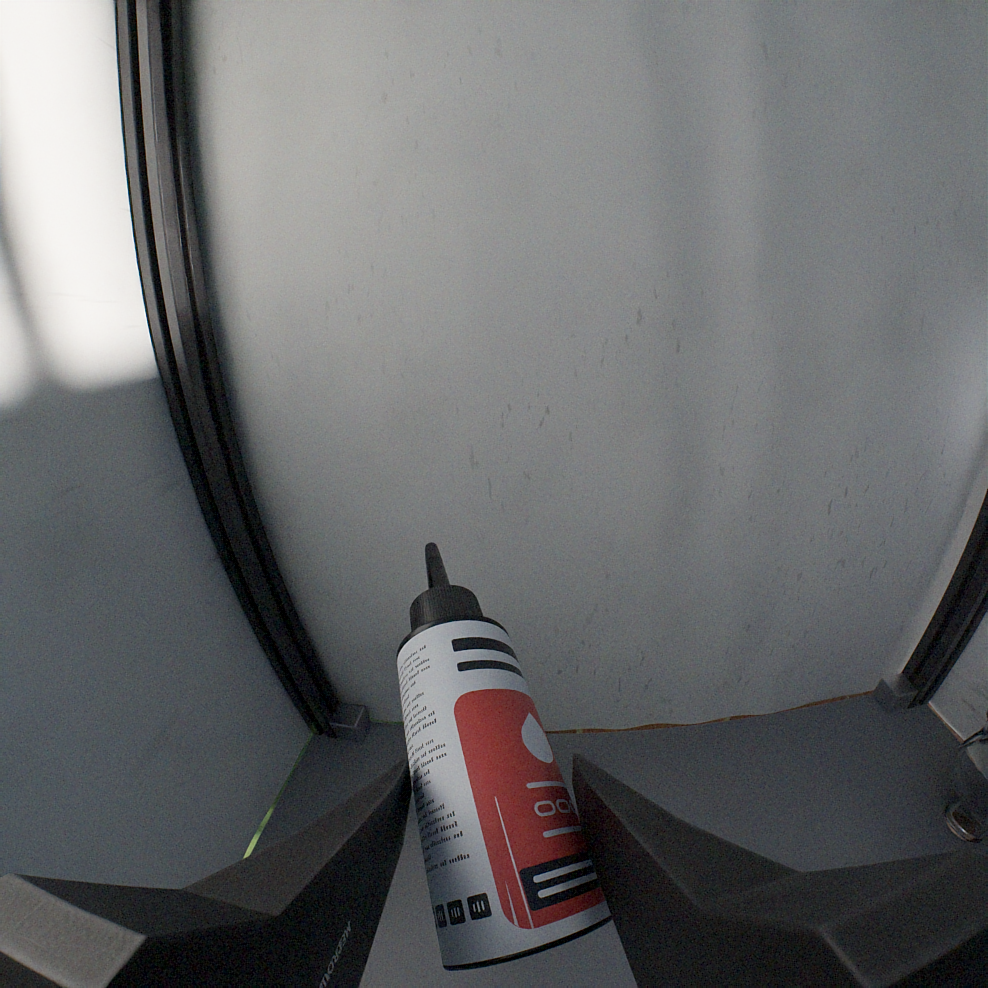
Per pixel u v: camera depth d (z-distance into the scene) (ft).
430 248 0.805
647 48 0.537
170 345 0.842
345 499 1.111
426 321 0.878
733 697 1.259
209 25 0.550
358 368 0.950
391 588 1.224
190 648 0.931
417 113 0.665
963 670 0.888
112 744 0.620
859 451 0.830
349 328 0.909
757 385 0.824
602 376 0.884
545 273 0.803
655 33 0.519
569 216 0.742
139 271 0.746
